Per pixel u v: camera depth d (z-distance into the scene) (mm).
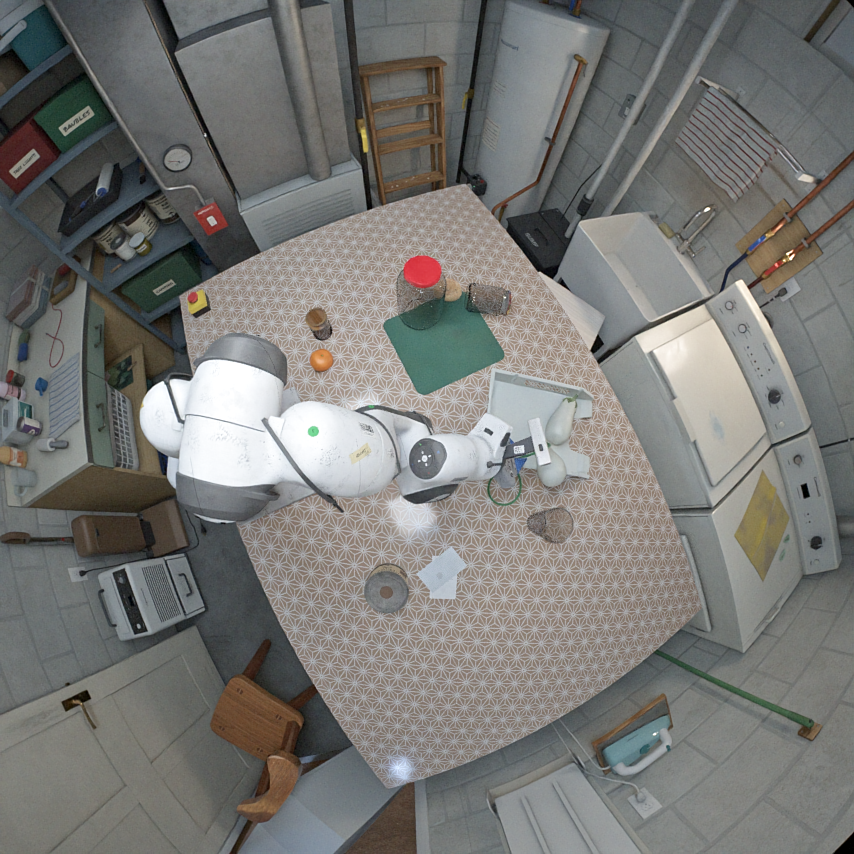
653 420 1102
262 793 783
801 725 314
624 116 1066
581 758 799
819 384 780
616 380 1236
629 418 1240
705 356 1011
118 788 466
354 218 1160
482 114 1571
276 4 386
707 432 939
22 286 929
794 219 624
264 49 528
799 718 324
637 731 686
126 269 1202
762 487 913
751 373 984
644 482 944
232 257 1261
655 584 864
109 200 873
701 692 759
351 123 1390
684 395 969
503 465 648
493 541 901
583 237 1238
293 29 472
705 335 1034
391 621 843
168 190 793
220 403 311
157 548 1593
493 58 1181
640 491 937
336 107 817
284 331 1039
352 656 814
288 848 644
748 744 408
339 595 858
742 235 906
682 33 523
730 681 701
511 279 1102
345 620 840
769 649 680
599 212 1665
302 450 332
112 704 726
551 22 711
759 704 492
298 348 1025
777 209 675
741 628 780
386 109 1255
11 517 773
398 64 1075
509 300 984
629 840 332
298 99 696
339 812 783
